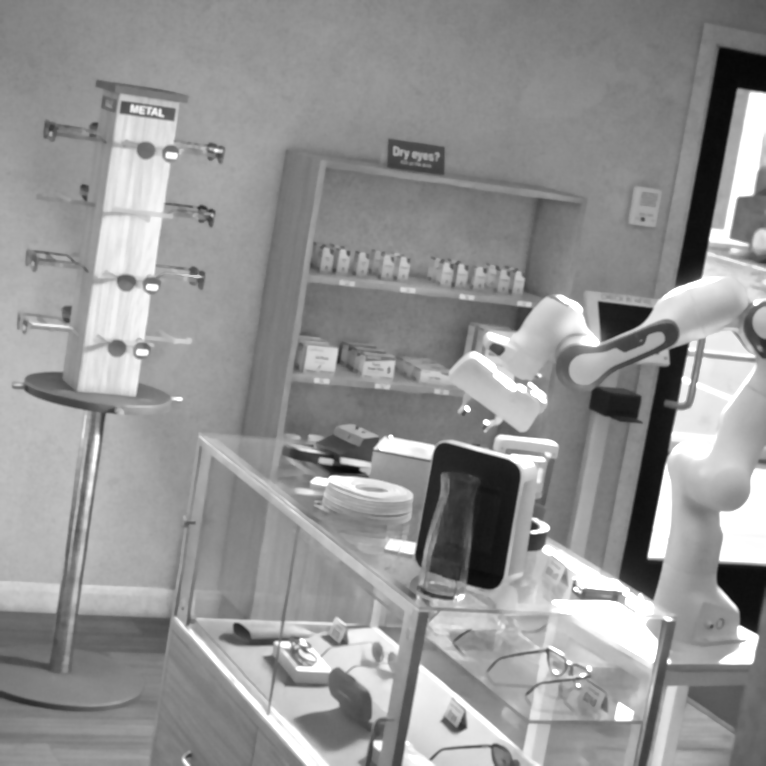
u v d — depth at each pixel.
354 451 3.989
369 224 5.968
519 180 6.151
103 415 5.125
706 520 3.894
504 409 3.969
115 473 5.837
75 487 5.153
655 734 5.646
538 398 3.976
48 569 5.820
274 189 5.837
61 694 5.090
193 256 5.784
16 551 5.768
